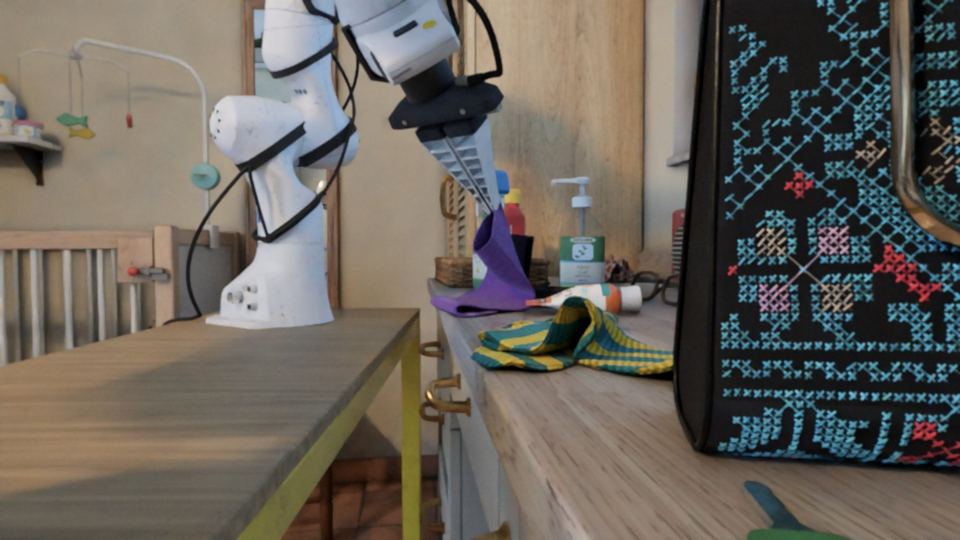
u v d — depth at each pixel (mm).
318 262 947
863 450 169
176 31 1868
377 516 1748
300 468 378
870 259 167
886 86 170
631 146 1341
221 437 378
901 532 136
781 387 169
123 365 610
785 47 177
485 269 864
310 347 717
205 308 1625
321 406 451
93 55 1835
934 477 169
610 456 186
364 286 1984
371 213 1978
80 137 1839
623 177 1341
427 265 2013
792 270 171
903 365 162
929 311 162
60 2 1816
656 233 1285
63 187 1837
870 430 165
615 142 1335
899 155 162
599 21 1319
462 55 1522
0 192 1812
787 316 170
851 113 171
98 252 1354
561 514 152
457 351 477
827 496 156
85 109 1838
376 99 1967
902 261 165
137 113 1860
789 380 168
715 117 180
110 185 1857
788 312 170
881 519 143
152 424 406
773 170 175
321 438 430
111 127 1851
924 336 162
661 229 1260
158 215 1881
